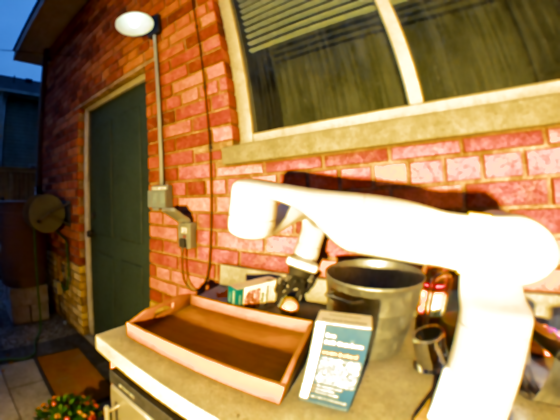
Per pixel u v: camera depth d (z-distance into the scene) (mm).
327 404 247
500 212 121
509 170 222
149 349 538
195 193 1138
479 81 618
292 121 1775
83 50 2208
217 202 1038
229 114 1000
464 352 120
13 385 1265
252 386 335
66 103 2448
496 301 107
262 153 848
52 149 2721
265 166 872
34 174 6299
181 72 1224
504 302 99
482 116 266
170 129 1283
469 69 658
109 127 1919
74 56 2371
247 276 867
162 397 395
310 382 281
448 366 137
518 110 190
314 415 240
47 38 2869
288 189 363
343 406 226
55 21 2545
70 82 2400
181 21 1220
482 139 279
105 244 1915
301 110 1709
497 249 106
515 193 208
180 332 598
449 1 667
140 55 1503
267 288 692
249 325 586
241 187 420
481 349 100
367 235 249
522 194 194
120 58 1700
